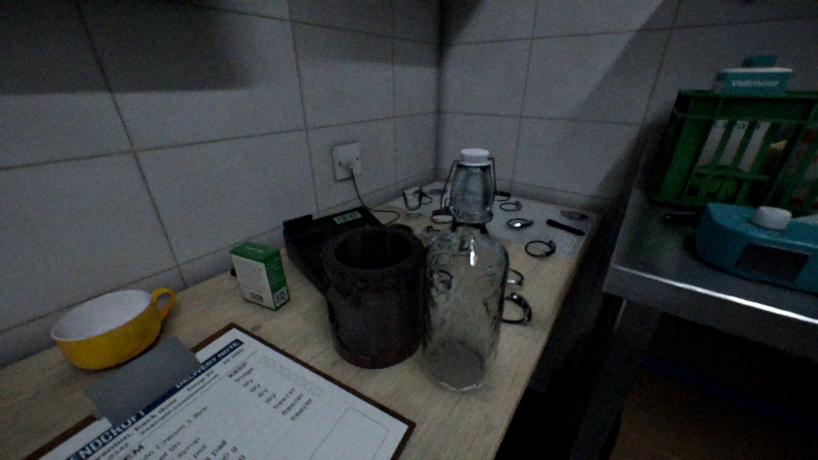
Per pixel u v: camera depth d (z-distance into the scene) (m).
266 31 0.558
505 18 0.845
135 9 0.418
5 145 0.361
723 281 0.312
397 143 0.931
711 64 0.645
